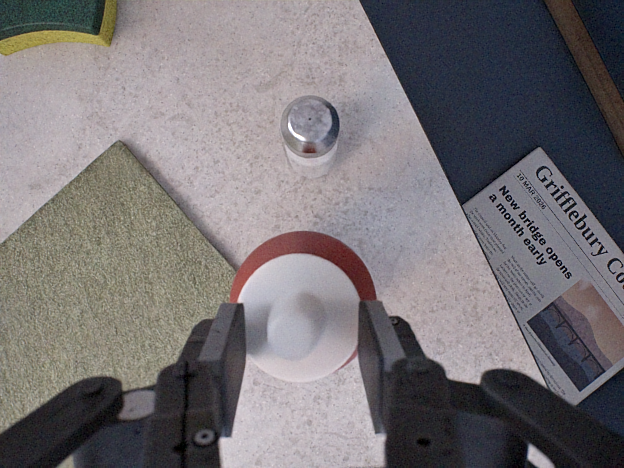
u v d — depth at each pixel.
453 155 0.609
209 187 0.322
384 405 0.111
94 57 0.326
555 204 0.596
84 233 0.314
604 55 0.582
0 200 0.323
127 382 0.310
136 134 0.324
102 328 0.311
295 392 0.315
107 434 0.093
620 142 0.658
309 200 0.320
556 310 0.590
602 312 0.589
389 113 0.322
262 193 0.321
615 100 0.661
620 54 0.555
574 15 0.667
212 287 0.312
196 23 0.327
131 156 0.316
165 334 0.311
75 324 0.312
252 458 0.313
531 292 0.592
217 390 0.107
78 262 0.313
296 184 0.321
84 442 0.086
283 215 0.320
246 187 0.321
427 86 0.613
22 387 0.310
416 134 0.322
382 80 0.324
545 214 0.596
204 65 0.325
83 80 0.326
